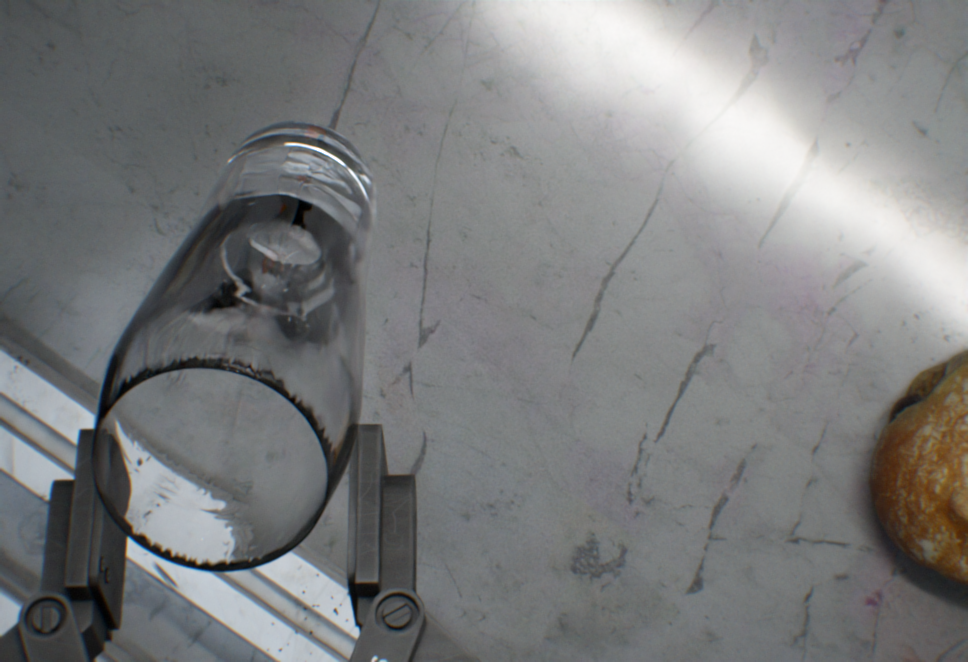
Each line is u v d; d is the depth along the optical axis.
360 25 0.877
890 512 0.840
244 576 0.836
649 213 0.875
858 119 0.876
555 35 0.877
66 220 0.874
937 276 0.874
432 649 0.470
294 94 0.876
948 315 0.874
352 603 0.483
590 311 0.873
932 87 0.877
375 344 0.873
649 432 0.872
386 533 0.484
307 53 0.877
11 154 0.875
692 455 0.872
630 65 0.877
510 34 0.877
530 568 0.870
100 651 0.487
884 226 0.875
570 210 0.875
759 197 0.875
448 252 0.874
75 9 0.877
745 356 0.873
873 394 0.873
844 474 0.871
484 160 0.876
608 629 0.869
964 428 0.818
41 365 0.857
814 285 0.874
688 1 0.878
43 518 0.870
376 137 0.876
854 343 0.873
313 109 0.876
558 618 0.869
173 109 0.876
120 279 0.874
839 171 0.876
